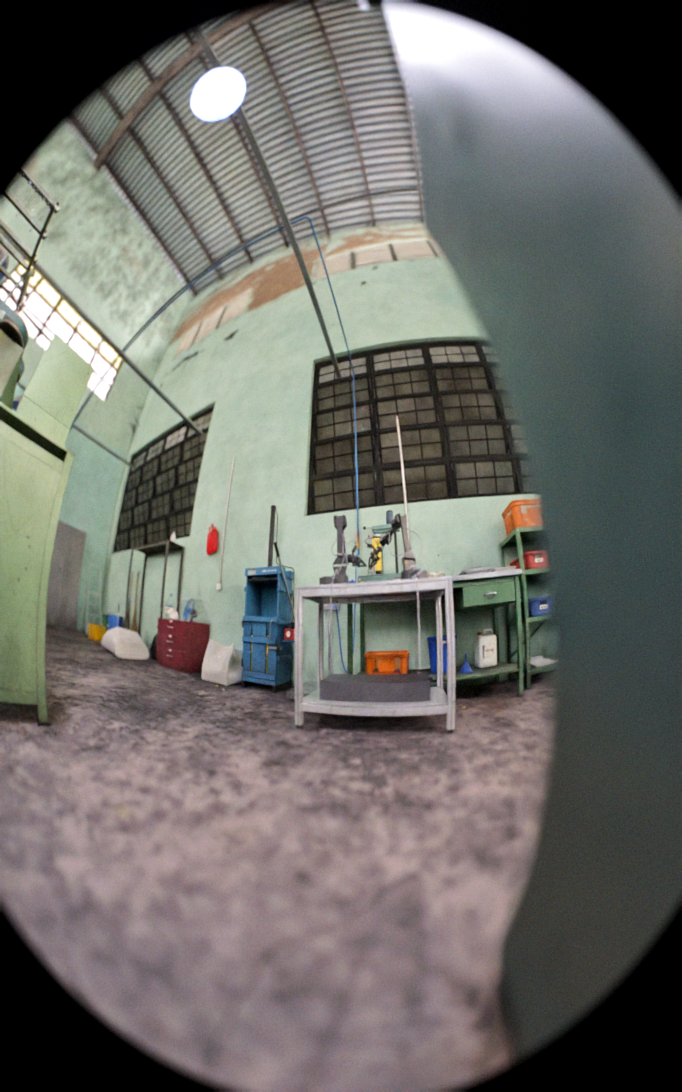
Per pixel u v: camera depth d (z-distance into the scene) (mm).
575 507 148
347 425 6216
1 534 355
